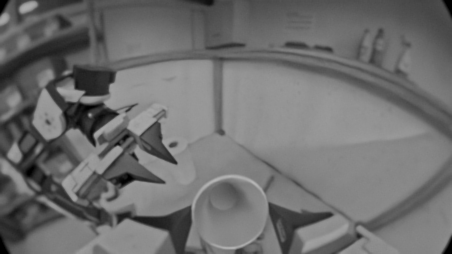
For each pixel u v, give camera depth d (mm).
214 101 757
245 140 725
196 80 611
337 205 331
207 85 674
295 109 410
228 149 740
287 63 358
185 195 460
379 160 179
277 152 558
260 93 511
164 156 127
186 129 711
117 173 80
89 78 80
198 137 816
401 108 103
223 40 1100
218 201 179
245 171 591
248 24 1014
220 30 1065
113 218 234
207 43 1314
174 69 498
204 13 1106
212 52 546
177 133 676
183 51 445
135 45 849
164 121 581
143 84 429
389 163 148
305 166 444
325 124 326
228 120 791
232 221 127
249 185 118
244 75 540
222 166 620
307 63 291
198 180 536
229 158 673
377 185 184
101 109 98
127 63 313
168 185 494
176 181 508
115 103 367
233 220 129
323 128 336
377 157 185
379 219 142
